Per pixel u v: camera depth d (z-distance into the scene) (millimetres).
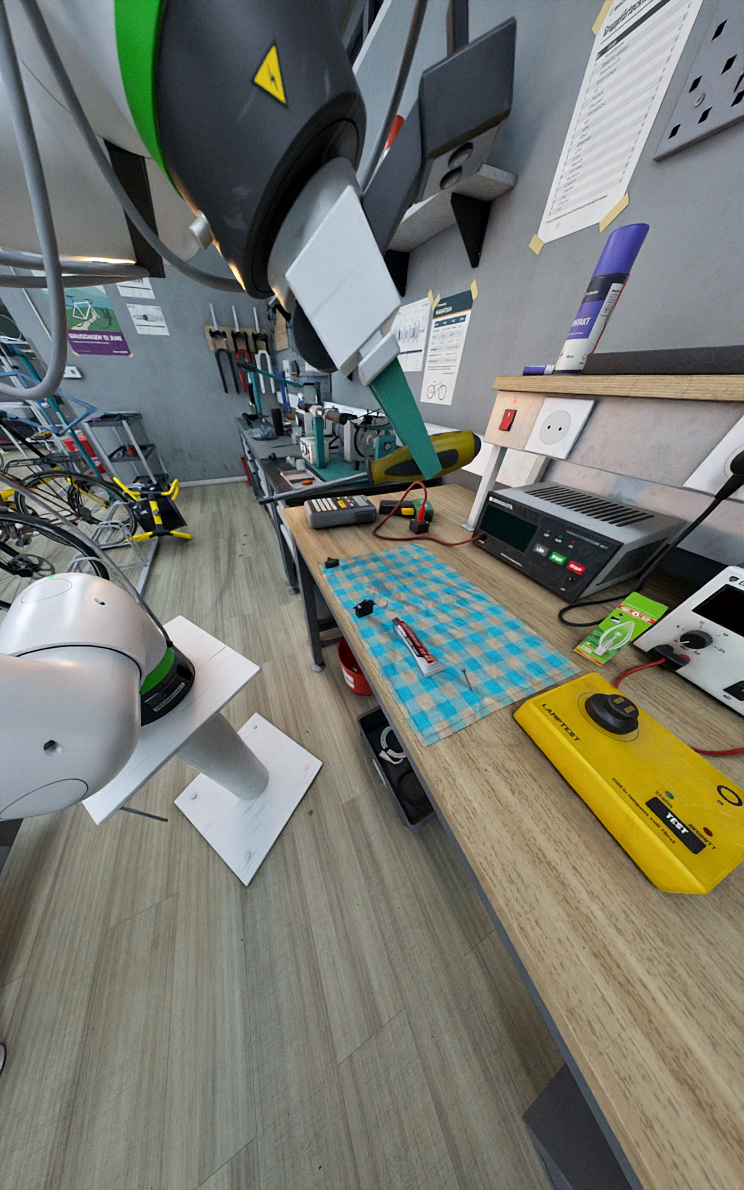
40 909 759
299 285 143
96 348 2620
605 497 551
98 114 145
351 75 115
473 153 136
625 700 264
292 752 1073
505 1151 527
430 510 726
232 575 2045
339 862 839
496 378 501
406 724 314
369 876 816
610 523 450
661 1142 143
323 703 1248
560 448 443
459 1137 536
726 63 375
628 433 370
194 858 843
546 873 220
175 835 884
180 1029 622
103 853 849
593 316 429
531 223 633
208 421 3319
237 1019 632
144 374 2856
